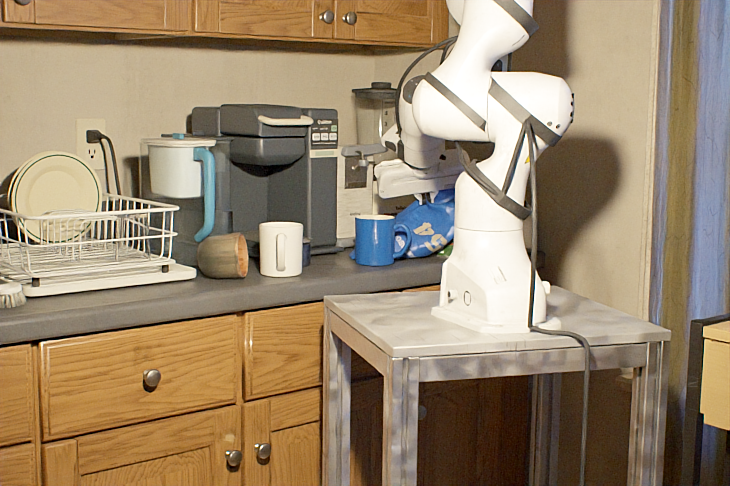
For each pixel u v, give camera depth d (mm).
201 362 1847
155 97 2416
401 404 1499
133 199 2082
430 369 1507
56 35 2242
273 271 1994
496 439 2363
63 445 1700
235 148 2216
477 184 1653
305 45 2653
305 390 2020
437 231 2220
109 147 2359
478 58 1648
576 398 2364
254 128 2157
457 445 2287
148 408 1791
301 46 2646
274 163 2200
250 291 1881
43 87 2246
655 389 1626
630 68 2182
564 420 2397
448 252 2252
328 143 2259
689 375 1479
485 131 1652
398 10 2435
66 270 1849
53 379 1676
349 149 2328
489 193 1643
